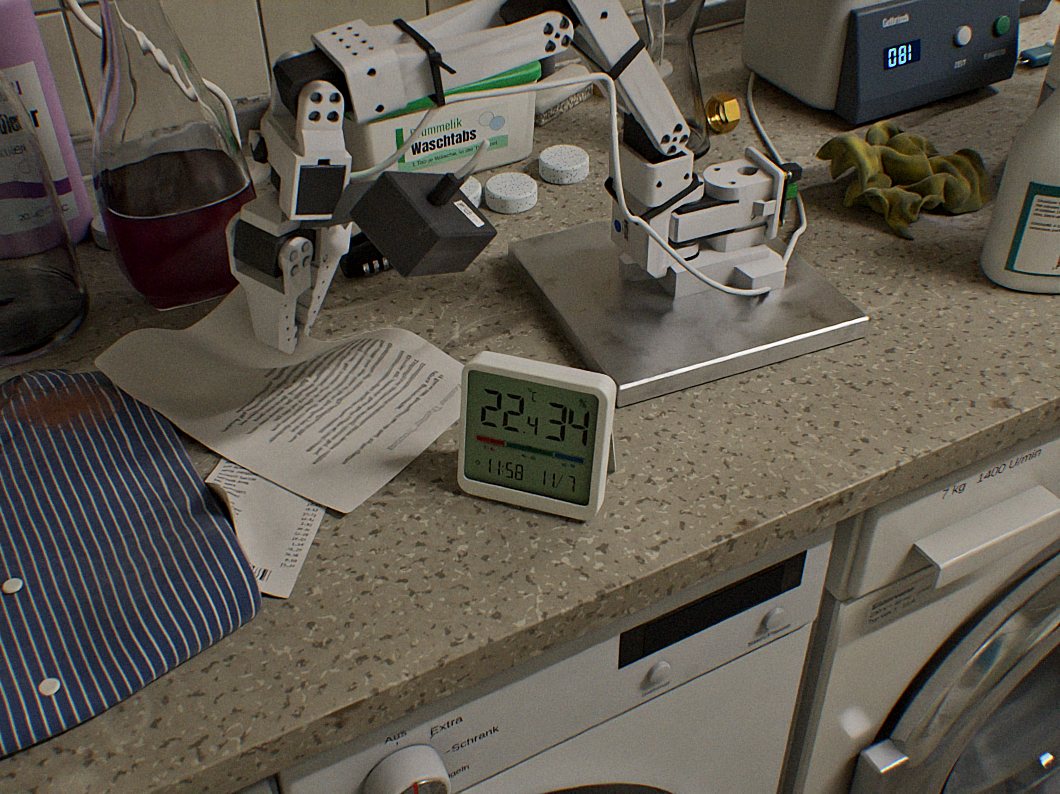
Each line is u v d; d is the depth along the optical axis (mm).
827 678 878
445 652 598
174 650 577
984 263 847
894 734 972
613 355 759
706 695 800
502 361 647
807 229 908
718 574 671
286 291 644
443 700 650
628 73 674
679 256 758
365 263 854
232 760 555
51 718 554
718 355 757
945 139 1018
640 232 763
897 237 897
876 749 970
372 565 644
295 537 661
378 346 767
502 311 829
